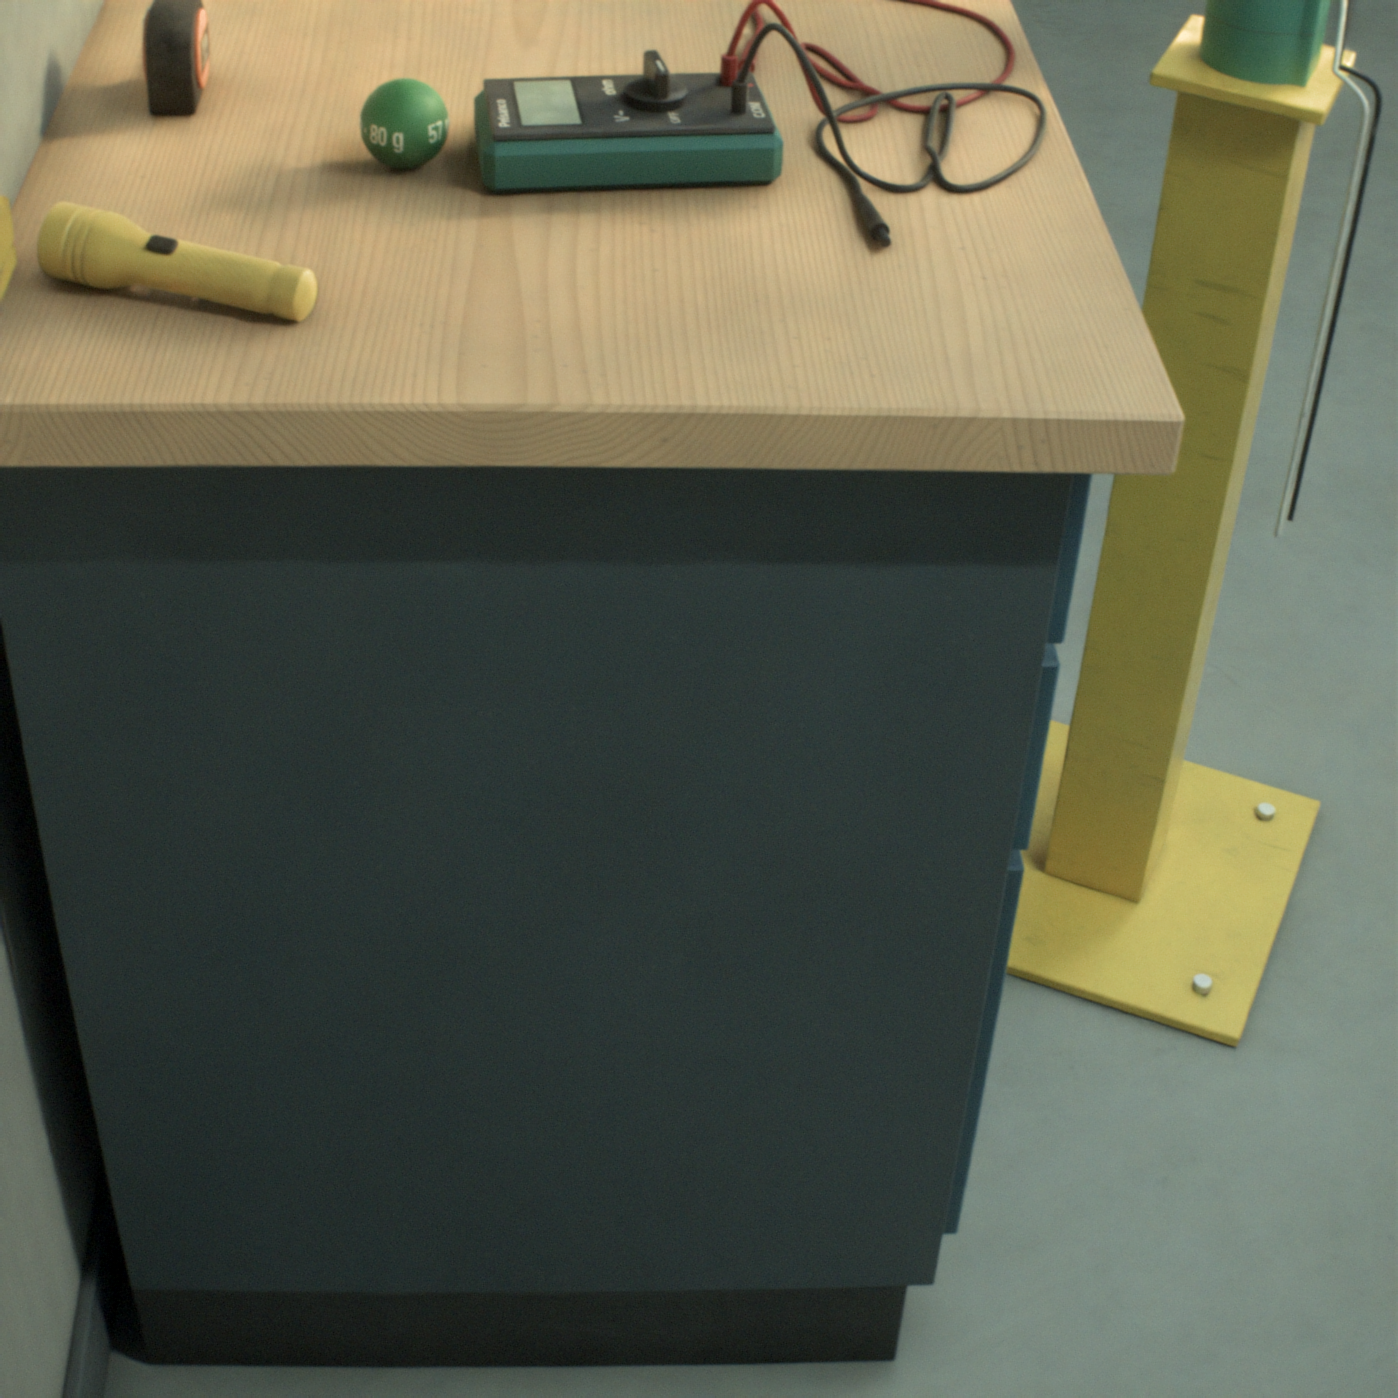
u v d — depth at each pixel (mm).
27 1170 1566
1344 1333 1862
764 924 1512
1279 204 1780
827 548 1329
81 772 1400
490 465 1246
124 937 1488
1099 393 1265
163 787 1411
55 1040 1669
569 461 1247
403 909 1485
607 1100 1610
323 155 1452
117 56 1568
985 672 1392
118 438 1220
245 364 1246
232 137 1469
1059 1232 1937
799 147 1491
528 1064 1582
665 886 1486
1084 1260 1915
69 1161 1709
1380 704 2532
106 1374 1767
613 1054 1581
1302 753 2458
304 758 1403
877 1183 1684
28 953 1585
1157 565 2017
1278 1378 1824
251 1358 1780
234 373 1238
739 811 1450
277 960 1508
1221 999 2145
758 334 1296
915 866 1488
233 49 1582
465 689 1377
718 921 1508
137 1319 1815
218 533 1297
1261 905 2249
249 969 1512
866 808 1454
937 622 1367
